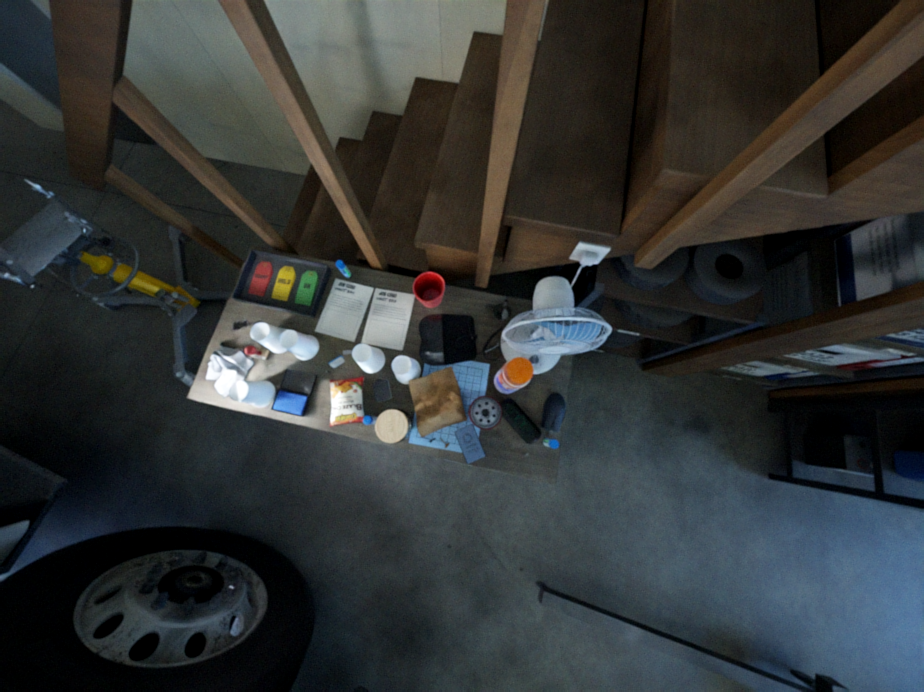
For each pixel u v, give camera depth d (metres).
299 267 1.142
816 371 1.444
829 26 0.619
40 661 0.817
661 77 0.648
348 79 1.510
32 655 0.822
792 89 0.601
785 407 1.730
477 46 1.186
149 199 1.055
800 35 0.634
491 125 1.096
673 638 1.455
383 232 1.230
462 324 1.080
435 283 1.079
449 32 1.235
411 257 1.202
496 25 1.181
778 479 1.687
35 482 1.349
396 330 1.079
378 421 0.910
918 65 0.462
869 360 1.321
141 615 1.019
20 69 1.921
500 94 0.455
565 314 0.781
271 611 1.277
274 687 1.017
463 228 0.999
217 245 1.349
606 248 0.814
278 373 1.052
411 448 0.988
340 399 0.976
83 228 1.303
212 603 1.138
